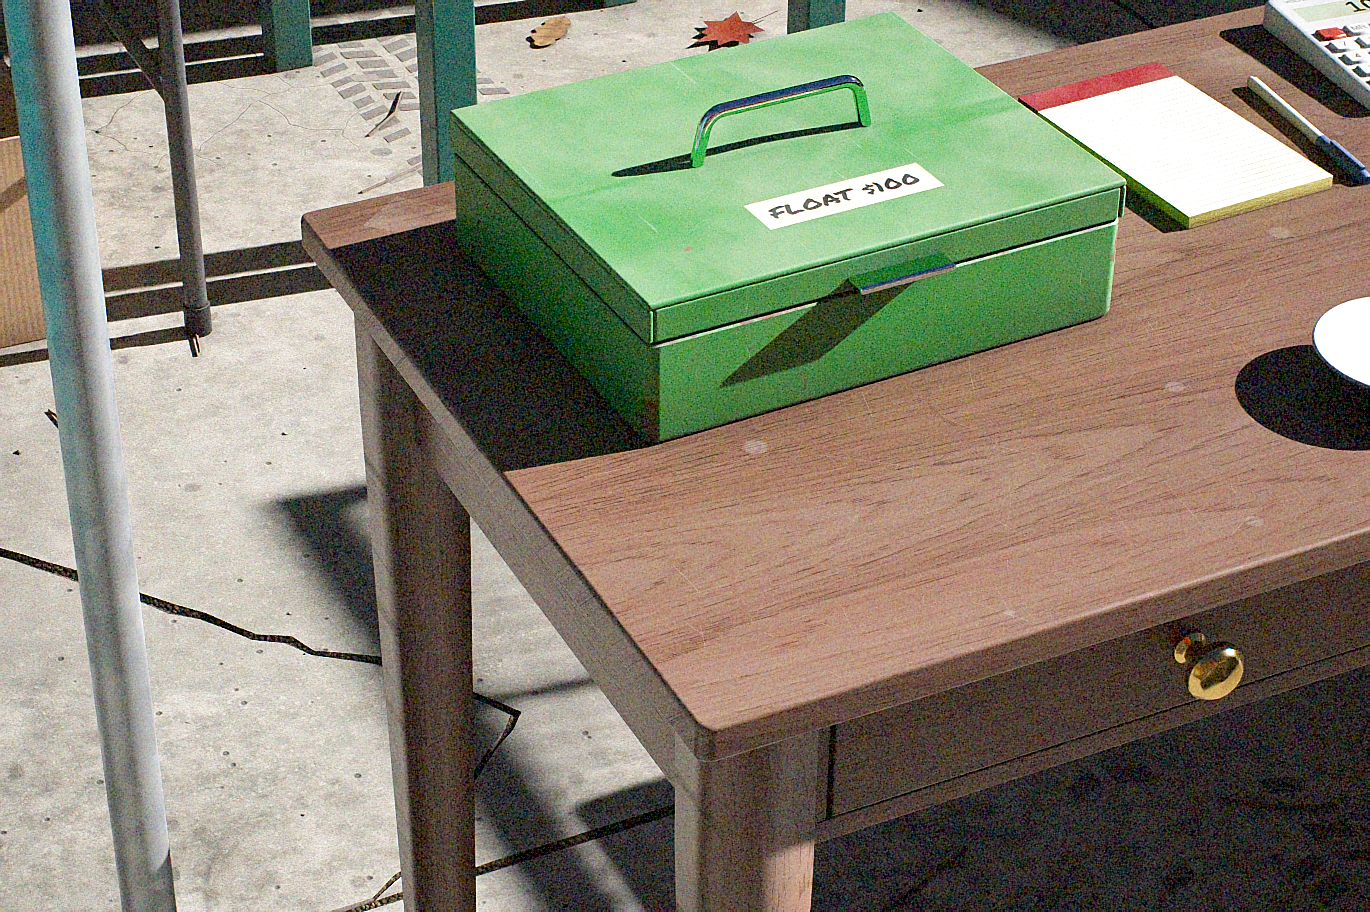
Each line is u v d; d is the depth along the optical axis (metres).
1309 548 1.469
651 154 1.628
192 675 2.606
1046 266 1.612
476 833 2.431
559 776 2.494
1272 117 1.869
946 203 1.584
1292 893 2.378
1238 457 1.536
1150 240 1.732
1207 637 1.527
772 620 1.412
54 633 2.656
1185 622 1.513
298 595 2.709
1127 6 3.819
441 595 1.854
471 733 1.928
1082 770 2.507
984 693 1.471
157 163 3.424
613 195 1.587
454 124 1.669
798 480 1.514
